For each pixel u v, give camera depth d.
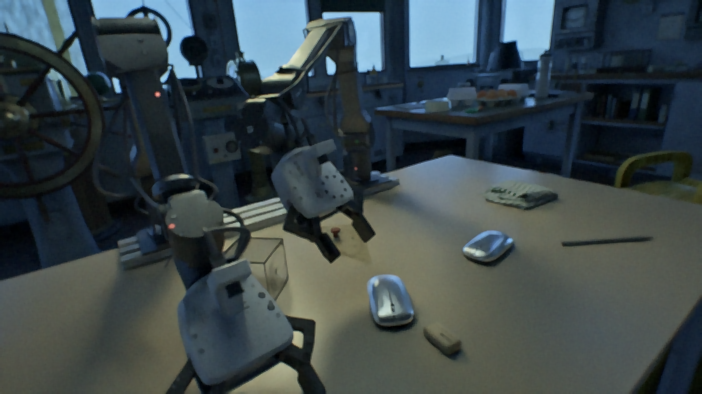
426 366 0.405
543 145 3.663
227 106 2.383
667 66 2.774
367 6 3.975
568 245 0.635
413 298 0.524
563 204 0.808
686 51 2.944
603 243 0.633
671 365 0.826
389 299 0.488
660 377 1.180
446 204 0.857
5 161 1.826
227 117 3.534
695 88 2.614
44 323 0.526
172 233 0.356
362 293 0.545
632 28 3.201
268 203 0.895
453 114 1.735
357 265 0.623
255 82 2.919
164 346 0.464
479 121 1.620
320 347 0.444
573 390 0.361
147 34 0.484
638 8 3.130
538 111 2.003
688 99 2.661
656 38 3.079
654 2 3.031
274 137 0.512
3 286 0.636
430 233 0.719
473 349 0.423
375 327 0.472
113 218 3.119
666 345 0.408
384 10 4.079
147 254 0.670
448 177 1.053
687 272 0.533
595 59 3.500
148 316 0.526
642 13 3.082
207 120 2.431
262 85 0.563
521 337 0.436
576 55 3.629
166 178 0.450
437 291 0.536
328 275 0.599
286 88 0.545
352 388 0.384
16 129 1.688
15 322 0.533
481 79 3.919
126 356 0.451
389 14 4.151
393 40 4.268
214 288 0.334
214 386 0.322
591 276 0.543
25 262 2.428
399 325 0.462
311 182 0.530
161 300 0.563
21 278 0.659
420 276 0.577
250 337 0.354
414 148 4.719
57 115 1.783
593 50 3.495
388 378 0.393
